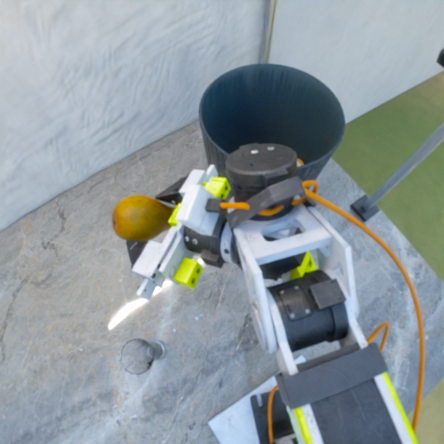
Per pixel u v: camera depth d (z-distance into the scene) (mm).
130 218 345
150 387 549
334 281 192
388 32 1107
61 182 715
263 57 748
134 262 310
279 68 484
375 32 1057
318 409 162
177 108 746
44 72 462
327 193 720
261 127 636
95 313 612
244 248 205
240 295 622
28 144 562
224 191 333
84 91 542
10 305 620
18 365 565
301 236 208
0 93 439
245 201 227
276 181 199
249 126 632
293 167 210
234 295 623
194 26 565
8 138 522
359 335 185
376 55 1227
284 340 187
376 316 592
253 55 736
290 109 560
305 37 875
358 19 929
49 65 456
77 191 743
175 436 510
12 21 362
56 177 690
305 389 167
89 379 555
